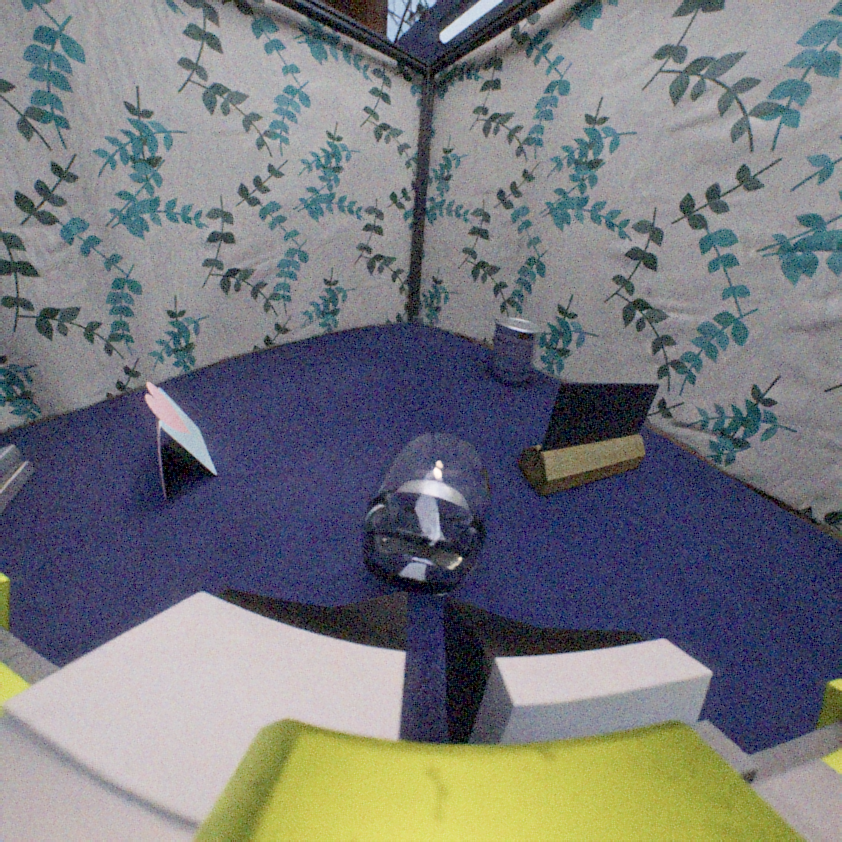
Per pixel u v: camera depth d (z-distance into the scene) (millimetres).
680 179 197
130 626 98
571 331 410
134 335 314
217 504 192
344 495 220
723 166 159
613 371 377
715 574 146
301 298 504
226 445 255
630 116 199
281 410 318
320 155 361
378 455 264
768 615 111
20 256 166
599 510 215
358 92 320
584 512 214
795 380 173
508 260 460
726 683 86
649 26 137
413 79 347
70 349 250
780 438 199
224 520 181
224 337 442
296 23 208
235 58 202
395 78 332
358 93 321
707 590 137
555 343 437
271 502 204
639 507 216
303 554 170
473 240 494
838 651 80
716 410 264
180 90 190
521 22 214
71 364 258
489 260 491
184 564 142
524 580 164
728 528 183
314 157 357
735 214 171
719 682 87
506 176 377
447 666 63
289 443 268
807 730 58
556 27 192
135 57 143
